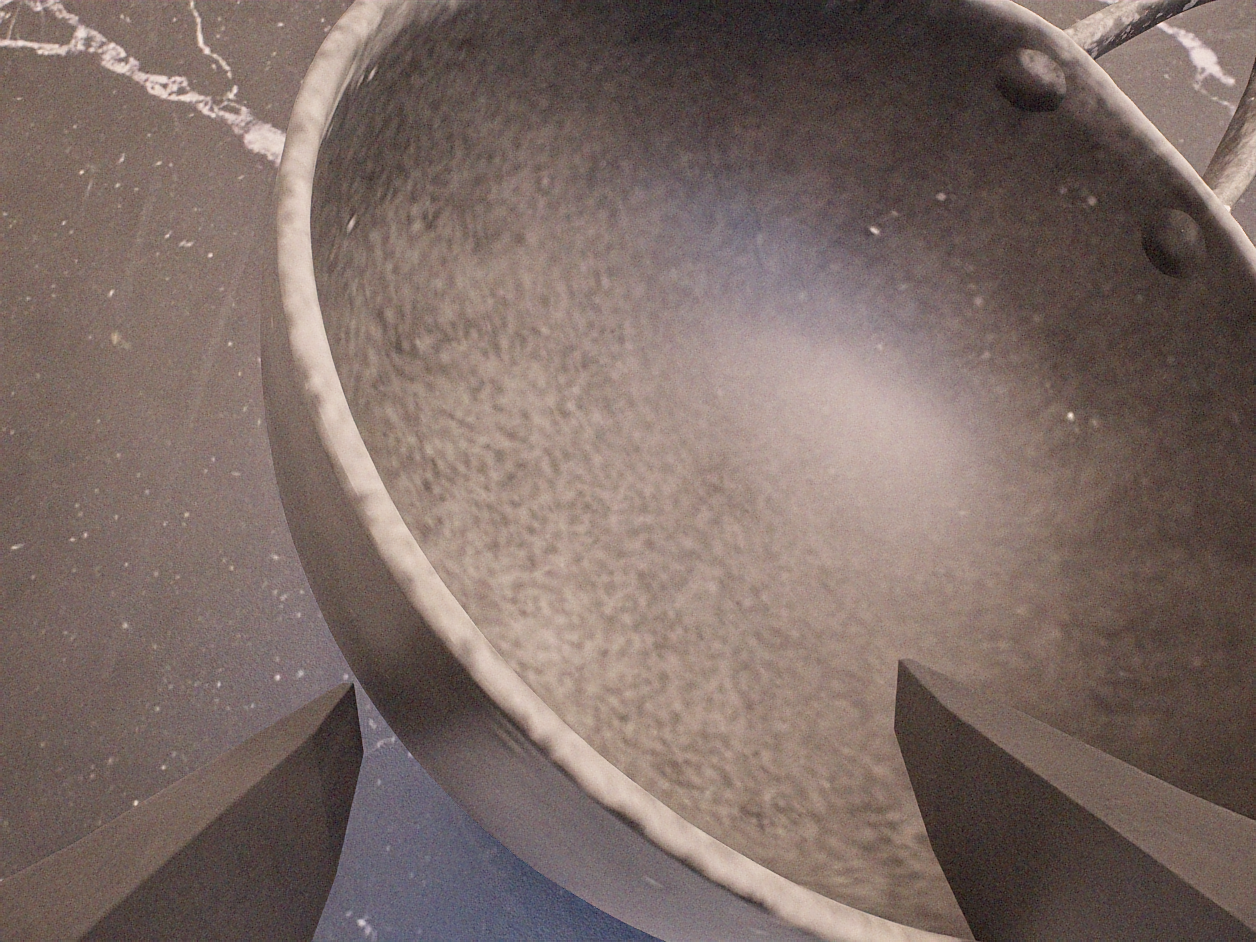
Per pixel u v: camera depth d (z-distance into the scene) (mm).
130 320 246
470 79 164
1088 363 202
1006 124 194
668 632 191
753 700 187
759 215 219
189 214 253
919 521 214
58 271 251
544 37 170
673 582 198
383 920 208
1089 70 177
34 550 233
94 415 240
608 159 201
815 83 200
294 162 101
